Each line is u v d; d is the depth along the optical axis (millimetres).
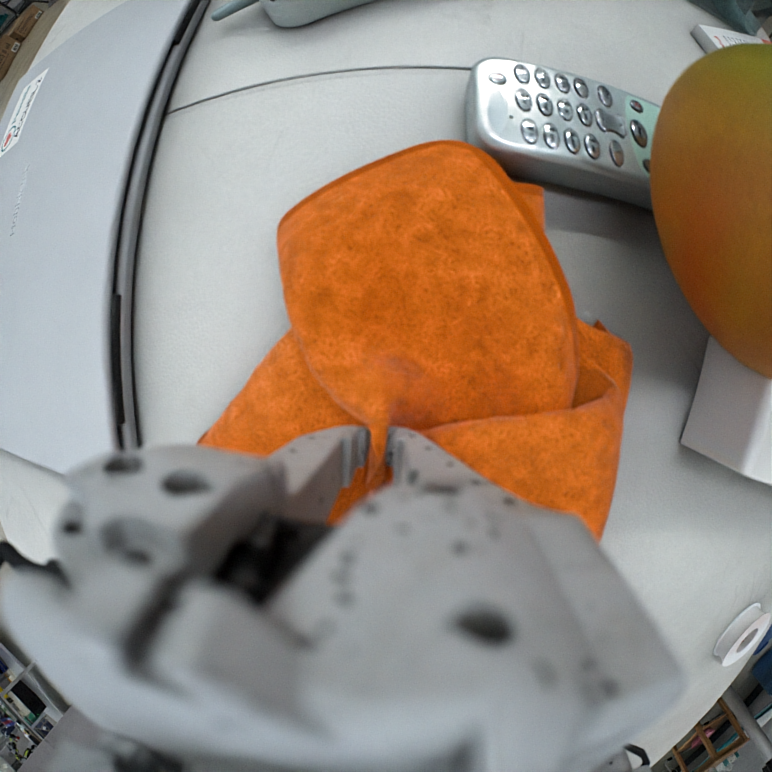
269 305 130
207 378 136
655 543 134
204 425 140
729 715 836
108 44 92
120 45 92
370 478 100
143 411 141
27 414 126
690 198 54
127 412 133
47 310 117
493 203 101
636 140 88
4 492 167
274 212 125
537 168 104
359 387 100
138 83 97
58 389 122
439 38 107
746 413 87
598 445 91
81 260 112
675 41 88
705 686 154
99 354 117
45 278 114
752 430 83
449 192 102
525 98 90
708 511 130
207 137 121
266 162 122
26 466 157
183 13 91
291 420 117
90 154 104
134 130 103
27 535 170
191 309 133
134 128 103
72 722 341
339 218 107
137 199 119
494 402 114
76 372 119
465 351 113
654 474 130
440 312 111
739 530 130
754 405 84
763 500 126
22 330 120
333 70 114
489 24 103
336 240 105
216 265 129
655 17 85
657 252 116
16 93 96
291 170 122
